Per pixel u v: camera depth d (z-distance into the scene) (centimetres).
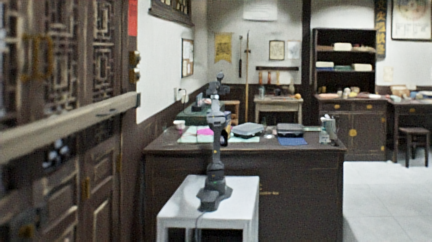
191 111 274.6
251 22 420.5
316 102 384.8
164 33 233.3
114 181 154.8
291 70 423.1
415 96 413.5
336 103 368.3
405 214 253.8
